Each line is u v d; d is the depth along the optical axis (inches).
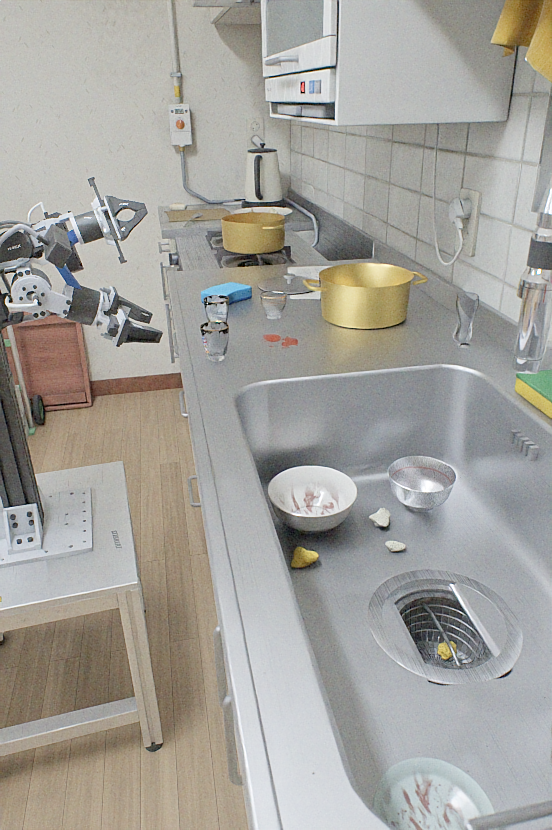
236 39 95.55
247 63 97.27
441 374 41.14
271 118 101.44
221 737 54.00
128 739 54.01
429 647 34.42
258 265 71.03
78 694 58.20
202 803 48.98
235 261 73.69
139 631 46.68
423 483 41.56
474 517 39.16
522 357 25.12
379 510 39.01
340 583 34.14
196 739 53.88
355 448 42.40
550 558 33.81
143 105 97.12
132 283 108.98
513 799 23.54
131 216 104.04
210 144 101.43
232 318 50.42
